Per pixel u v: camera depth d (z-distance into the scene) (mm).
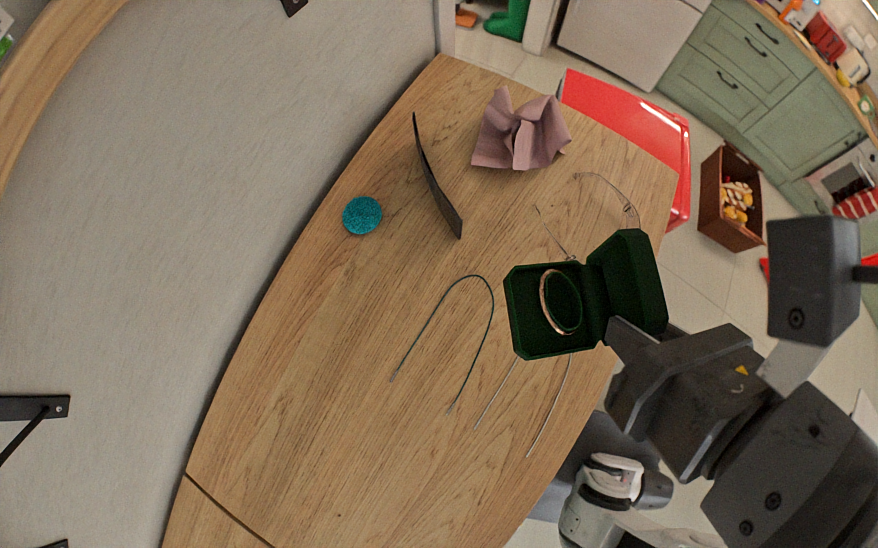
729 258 1298
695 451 113
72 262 172
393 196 501
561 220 483
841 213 915
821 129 784
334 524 411
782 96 866
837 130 690
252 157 342
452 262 478
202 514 412
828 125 726
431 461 427
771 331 84
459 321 462
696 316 1258
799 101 799
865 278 52
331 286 479
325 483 424
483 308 464
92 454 231
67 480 184
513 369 447
